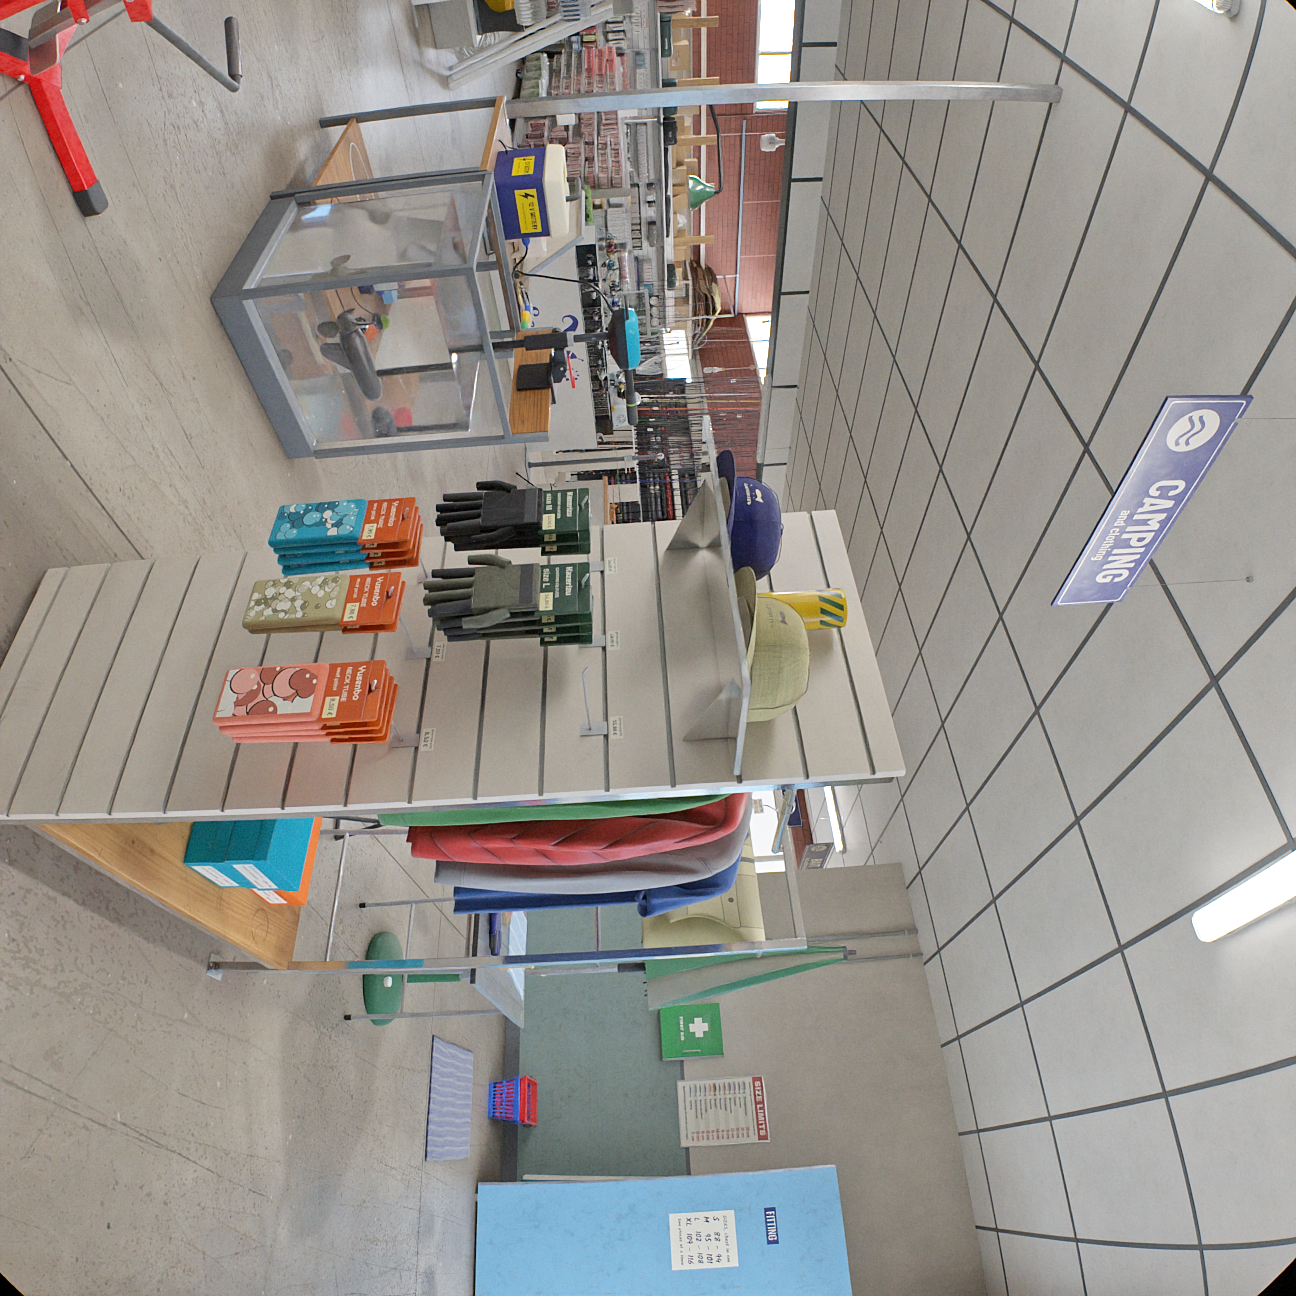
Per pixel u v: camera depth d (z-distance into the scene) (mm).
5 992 1291
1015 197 3567
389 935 3269
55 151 1508
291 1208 2241
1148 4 2330
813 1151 5055
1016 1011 4157
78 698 1292
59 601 1432
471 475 5773
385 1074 3190
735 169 14495
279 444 2662
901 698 5992
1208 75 2135
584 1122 5241
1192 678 2624
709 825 1463
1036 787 3874
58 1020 1419
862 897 6091
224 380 2294
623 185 7923
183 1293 1621
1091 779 3344
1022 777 4028
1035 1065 3916
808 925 5985
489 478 6463
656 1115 5249
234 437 2348
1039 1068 3869
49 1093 1354
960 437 4546
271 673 1098
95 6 1173
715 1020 5474
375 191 2603
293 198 2596
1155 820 2874
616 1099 5322
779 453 9837
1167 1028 2777
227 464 2300
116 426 1767
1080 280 3111
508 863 1479
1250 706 2332
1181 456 1860
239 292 2201
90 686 1306
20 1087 1281
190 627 1374
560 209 2737
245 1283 1903
